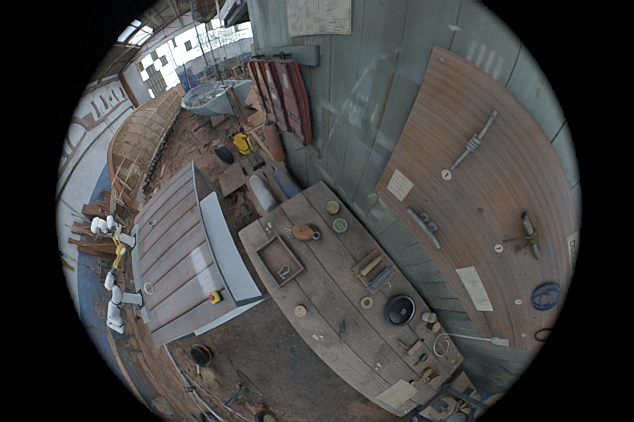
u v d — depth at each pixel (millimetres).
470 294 336
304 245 863
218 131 2934
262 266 805
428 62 166
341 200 1080
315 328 646
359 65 320
